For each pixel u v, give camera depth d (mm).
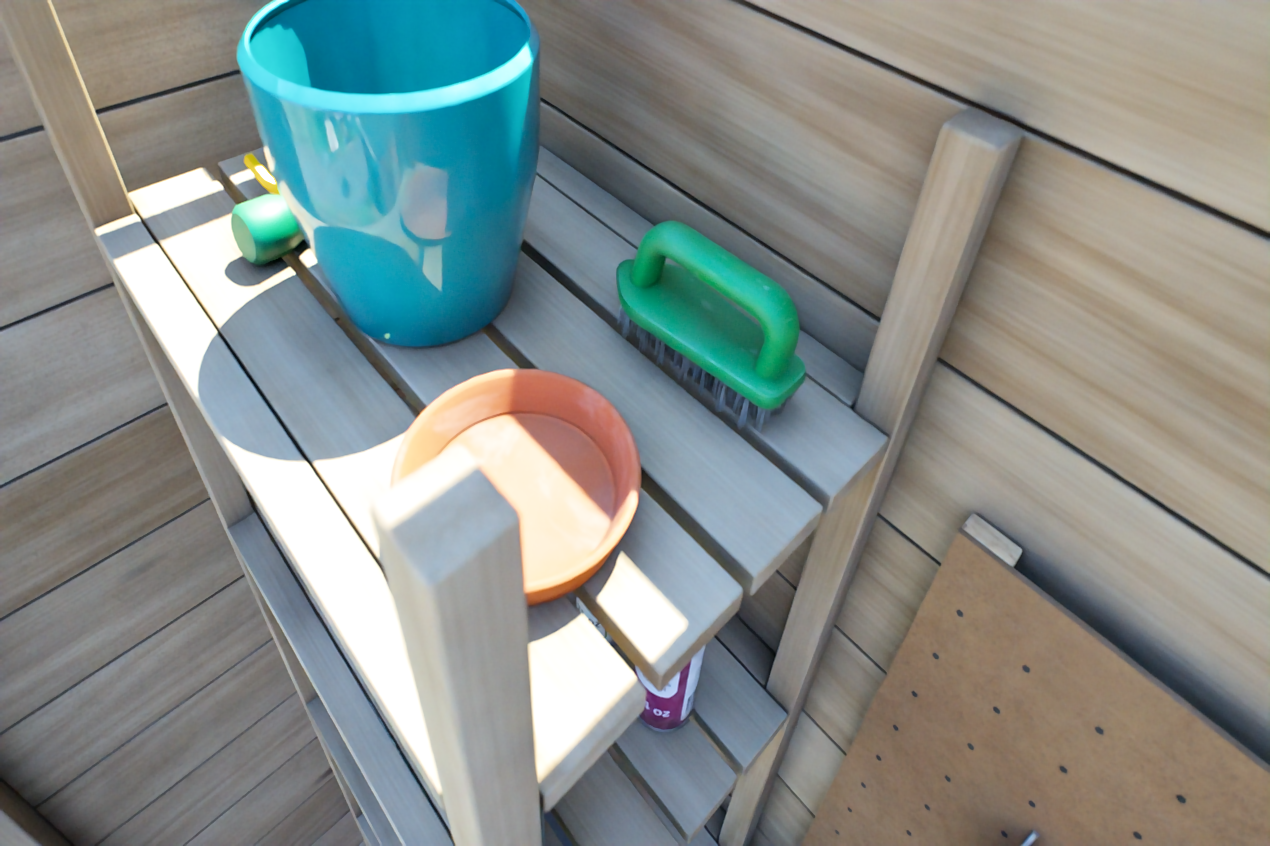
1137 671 441
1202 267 360
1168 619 441
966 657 541
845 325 539
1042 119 388
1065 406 438
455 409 465
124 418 794
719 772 693
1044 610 474
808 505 457
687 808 671
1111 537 448
